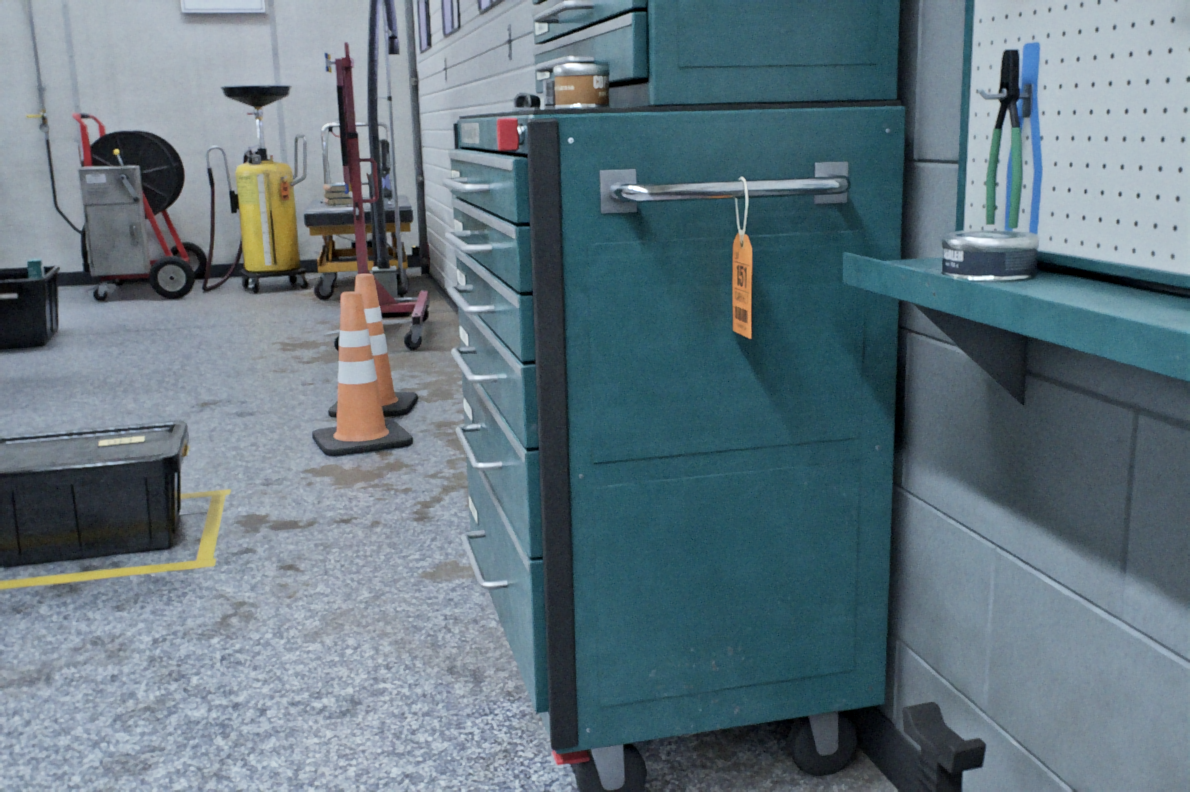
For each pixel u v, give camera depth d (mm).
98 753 1798
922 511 1523
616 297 1381
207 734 1847
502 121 1365
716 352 1427
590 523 1437
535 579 1471
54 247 7325
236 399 4146
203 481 3183
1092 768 1212
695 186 1315
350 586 2428
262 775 1725
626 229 1367
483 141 1688
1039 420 1256
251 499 3017
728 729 1821
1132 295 1024
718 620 1509
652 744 1783
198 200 7470
